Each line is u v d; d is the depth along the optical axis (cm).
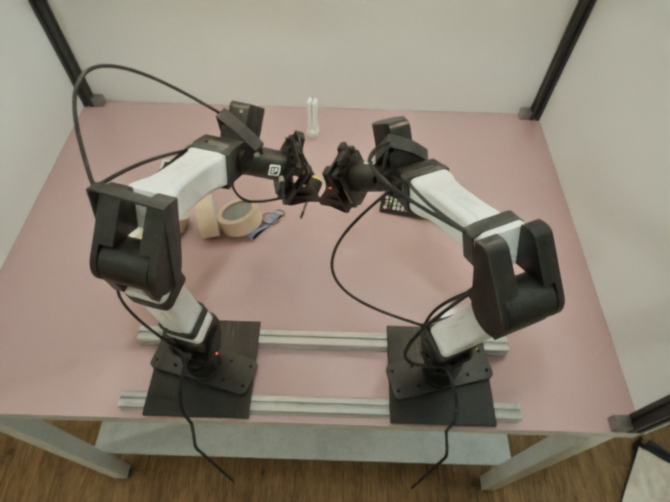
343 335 94.7
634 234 91.9
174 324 70.3
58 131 125.8
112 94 137.3
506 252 52.1
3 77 104.7
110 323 98.7
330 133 133.0
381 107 138.6
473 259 57.0
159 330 94.7
